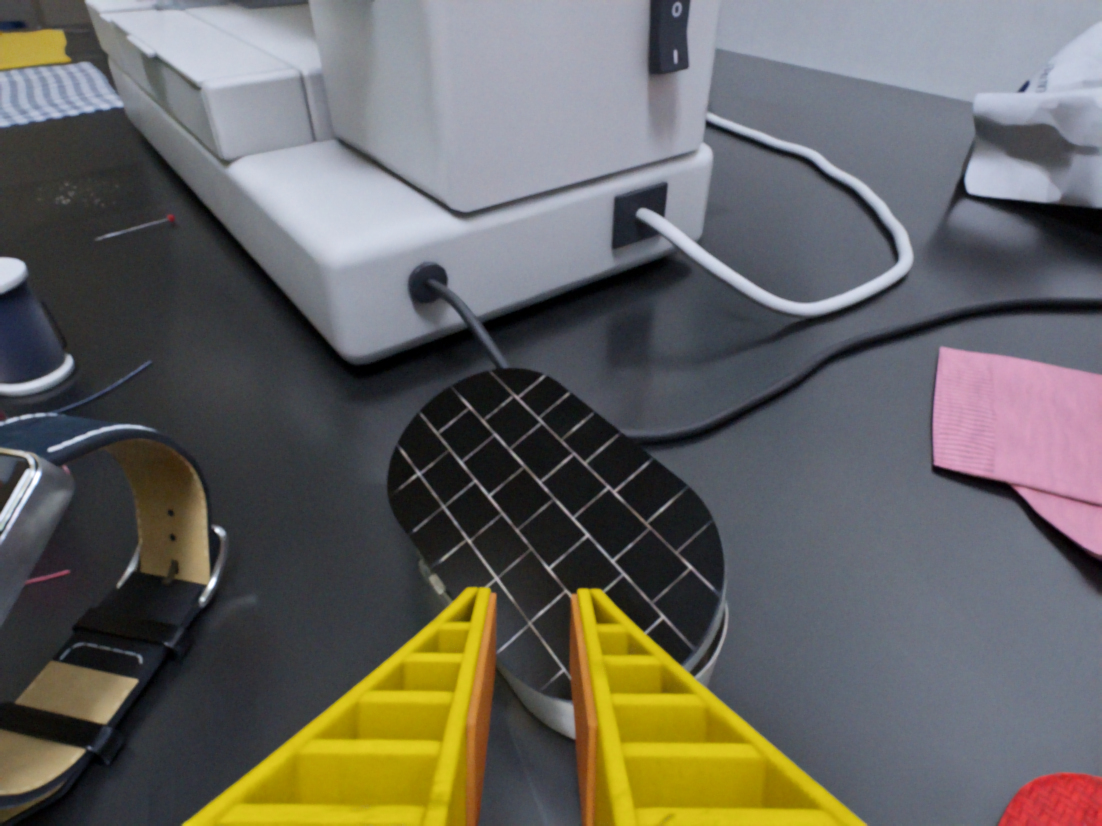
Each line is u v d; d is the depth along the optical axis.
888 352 0.277
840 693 0.162
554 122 0.254
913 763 0.150
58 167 0.456
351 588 0.187
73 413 0.248
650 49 0.261
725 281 0.282
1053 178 0.376
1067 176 0.369
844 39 0.880
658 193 0.301
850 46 0.877
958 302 0.309
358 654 0.171
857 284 0.323
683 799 0.073
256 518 0.207
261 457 0.229
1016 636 0.174
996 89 0.766
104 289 0.322
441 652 0.103
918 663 0.168
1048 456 0.221
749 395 0.255
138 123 0.472
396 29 0.229
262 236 0.290
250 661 0.170
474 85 0.228
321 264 0.235
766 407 0.249
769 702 0.161
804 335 0.287
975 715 0.158
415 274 0.247
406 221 0.245
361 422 0.243
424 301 0.255
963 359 0.266
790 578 0.189
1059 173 0.373
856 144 0.487
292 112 0.303
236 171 0.295
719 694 0.162
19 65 0.692
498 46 0.226
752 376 0.264
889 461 0.226
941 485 0.217
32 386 0.256
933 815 0.141
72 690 0.157
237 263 0.343
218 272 0.335
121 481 0.220
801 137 0.501
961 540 0.199
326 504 0.212
